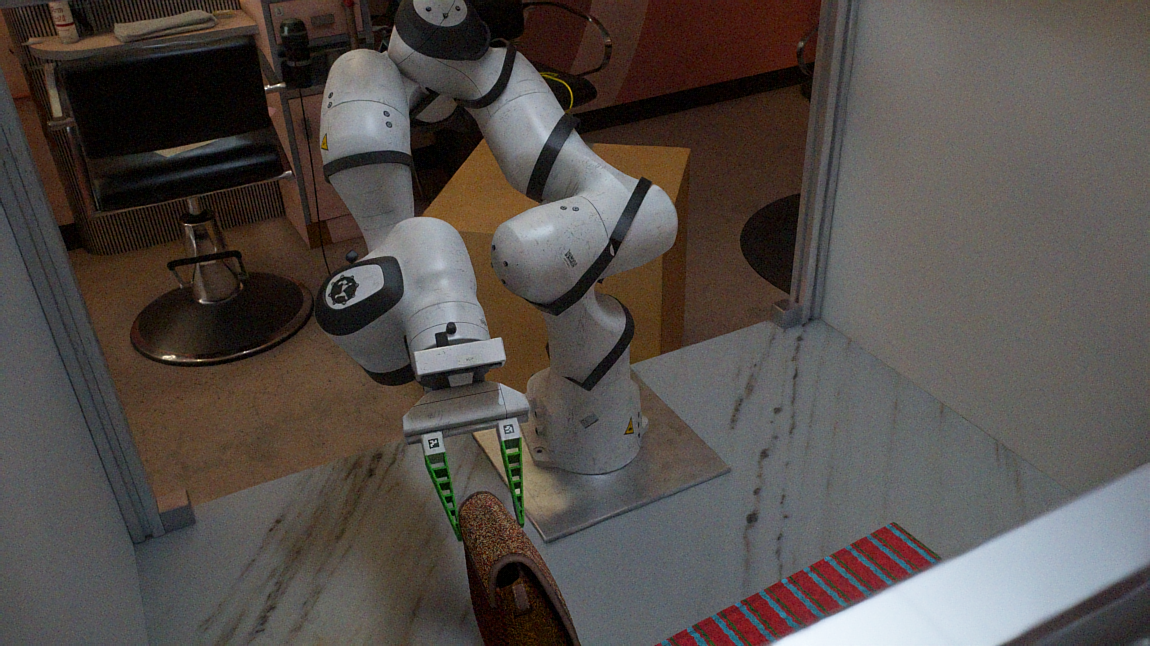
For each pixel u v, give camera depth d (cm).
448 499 92.3
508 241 111.7
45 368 94.0
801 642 11.0
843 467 132.1
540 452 135.2
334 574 117.8
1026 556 12.0
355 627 110.6
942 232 134.7
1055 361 123.1
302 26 305.7
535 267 111.2
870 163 144.1
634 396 132.9
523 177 120.2
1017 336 127.6
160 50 236.6
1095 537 12.2
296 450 251.5
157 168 259.5
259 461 248.0
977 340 134.3
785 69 493.2
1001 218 124.8
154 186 258.2
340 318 100.4
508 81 121.3
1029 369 127.3
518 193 240.5
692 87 469.0
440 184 400.9
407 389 273.8
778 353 156.9
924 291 141.1
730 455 135.0
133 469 118.1
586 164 118.2
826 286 161.8
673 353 157.8
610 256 115.5
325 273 335.9
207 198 360.8
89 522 92.7
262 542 122.9
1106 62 106.0
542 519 123.8
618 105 451.7
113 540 105.8
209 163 264.2
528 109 119.7
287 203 367.6
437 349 92.6
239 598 114.9
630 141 437.2
